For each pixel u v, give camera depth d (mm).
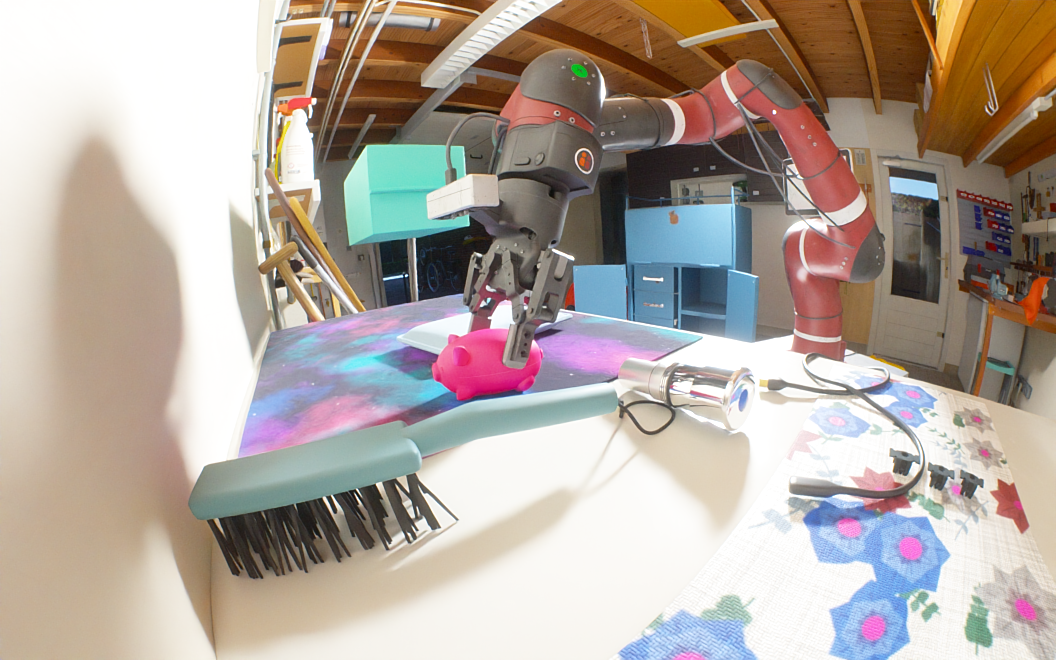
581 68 291
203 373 225
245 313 488
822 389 268
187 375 185
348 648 96
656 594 124
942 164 1348
